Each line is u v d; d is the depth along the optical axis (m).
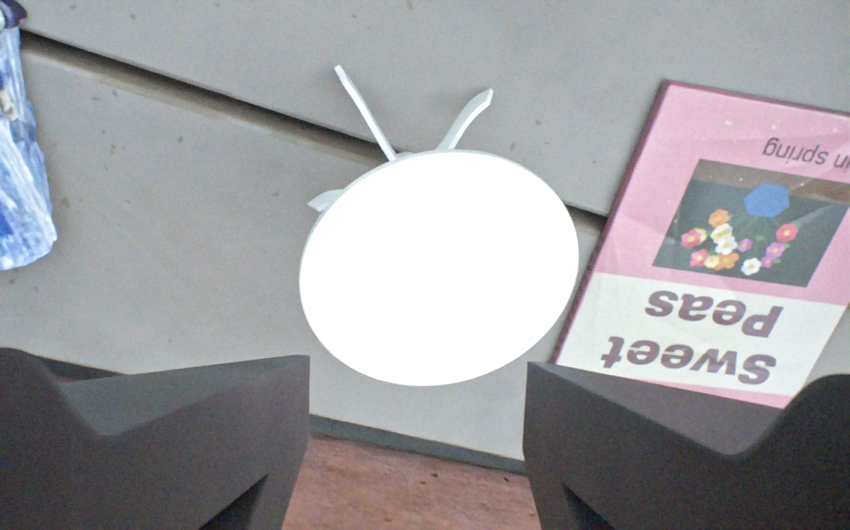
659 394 0.089
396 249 0.224
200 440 0.078
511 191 0.222
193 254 0.290
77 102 0.263
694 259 0.315
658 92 0.288
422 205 0.220
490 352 0.243
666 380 0.338
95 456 0.059
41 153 0.263
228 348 0.309
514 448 0.349
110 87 0.262
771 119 0.294
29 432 0.051
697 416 0.077
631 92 0.287
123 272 0.290
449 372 0.244
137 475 0.065
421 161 0.214
